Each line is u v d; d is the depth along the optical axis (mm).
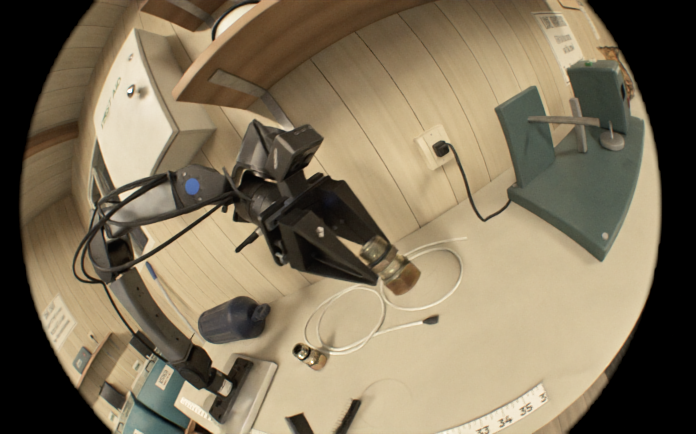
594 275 81
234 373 299
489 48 283
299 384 250
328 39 294
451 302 245
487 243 282
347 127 394
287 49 256
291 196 185
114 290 148
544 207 204
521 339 124
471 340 174
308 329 378
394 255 173
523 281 180
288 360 317
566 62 206
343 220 213
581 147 169
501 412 65
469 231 337
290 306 498
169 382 553
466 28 272
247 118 390
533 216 238
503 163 396
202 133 358
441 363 174
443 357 179
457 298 243
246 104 358
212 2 226
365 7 223
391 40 313
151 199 176
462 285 256
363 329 304
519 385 79
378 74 347
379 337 270
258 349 391
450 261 313
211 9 248
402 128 388
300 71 349
